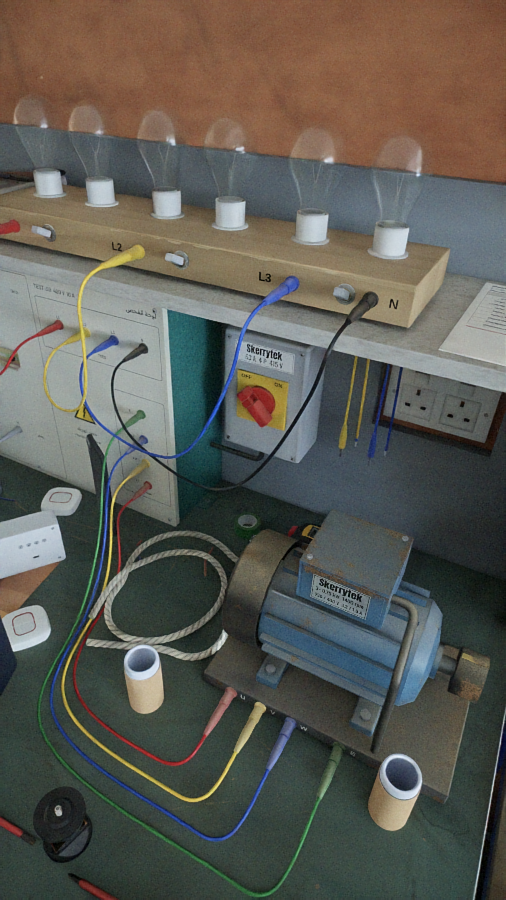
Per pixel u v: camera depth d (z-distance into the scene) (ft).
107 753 2.100
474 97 1.963
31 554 2.754
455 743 2.087
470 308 1.913
